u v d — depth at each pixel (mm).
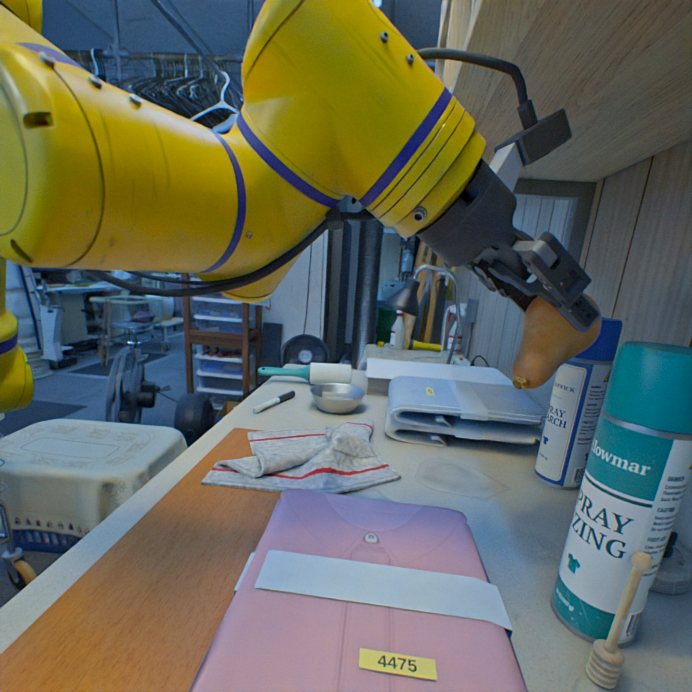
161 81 1902
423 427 690
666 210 589
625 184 704
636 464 287
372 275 3222
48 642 295
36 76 173
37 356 3695
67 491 1438
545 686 292
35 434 1719
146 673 278
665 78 397
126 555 385
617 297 697
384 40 257
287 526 387
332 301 2890
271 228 310
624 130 534
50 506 1460
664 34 329
